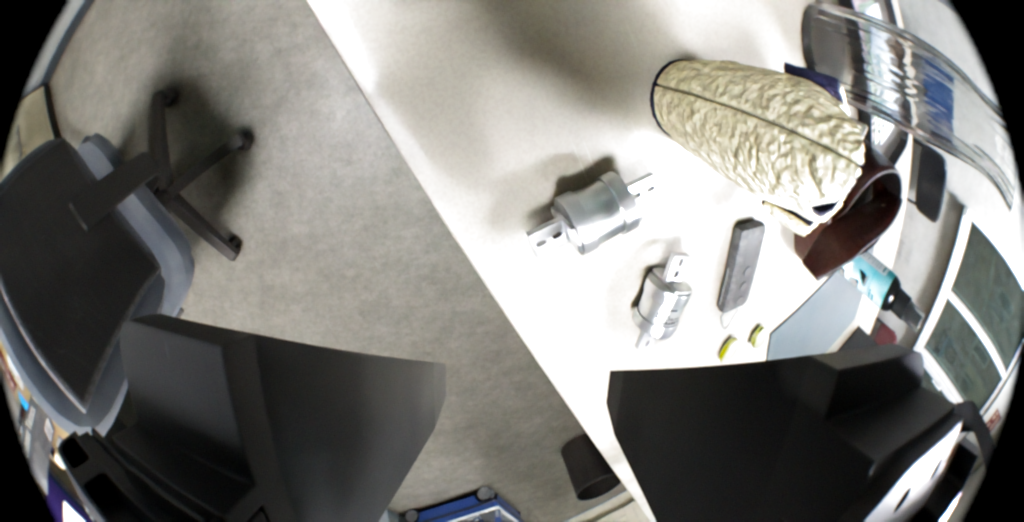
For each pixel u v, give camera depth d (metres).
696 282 0.246
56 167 0.181
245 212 0.959
